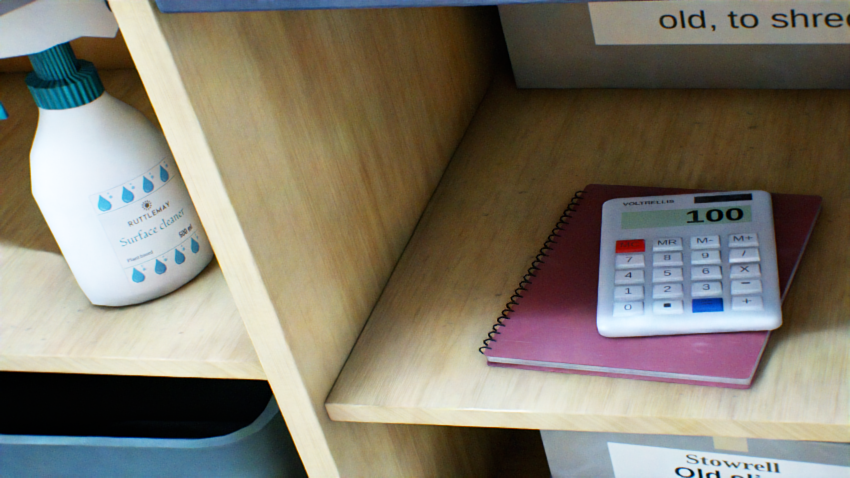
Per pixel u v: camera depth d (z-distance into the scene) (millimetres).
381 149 1104
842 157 1168
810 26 1214
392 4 752
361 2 754
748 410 955
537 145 1240
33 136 1288
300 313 980
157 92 843
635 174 1187
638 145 1220
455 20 1248
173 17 825
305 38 981
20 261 1135
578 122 1261
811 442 1059
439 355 1039
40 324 1066
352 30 1051
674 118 1246
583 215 1132
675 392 977
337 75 1029
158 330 1042
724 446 1086
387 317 1082
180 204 1049
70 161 990
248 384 1431
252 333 962
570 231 1117
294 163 969
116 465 1137
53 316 1072
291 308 968
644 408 969
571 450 1136
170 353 1019
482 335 1051
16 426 1380
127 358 1022
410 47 1154
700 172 1177
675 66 1268
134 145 1009
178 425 1479
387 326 1073
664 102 1268
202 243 1077
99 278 1044
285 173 957
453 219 1170
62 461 1145
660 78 1279
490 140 1256
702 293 1012
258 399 1441
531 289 1067
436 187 1212
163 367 1021
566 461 1146
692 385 980
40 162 994
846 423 934
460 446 1275
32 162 1002
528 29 1275
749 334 996
